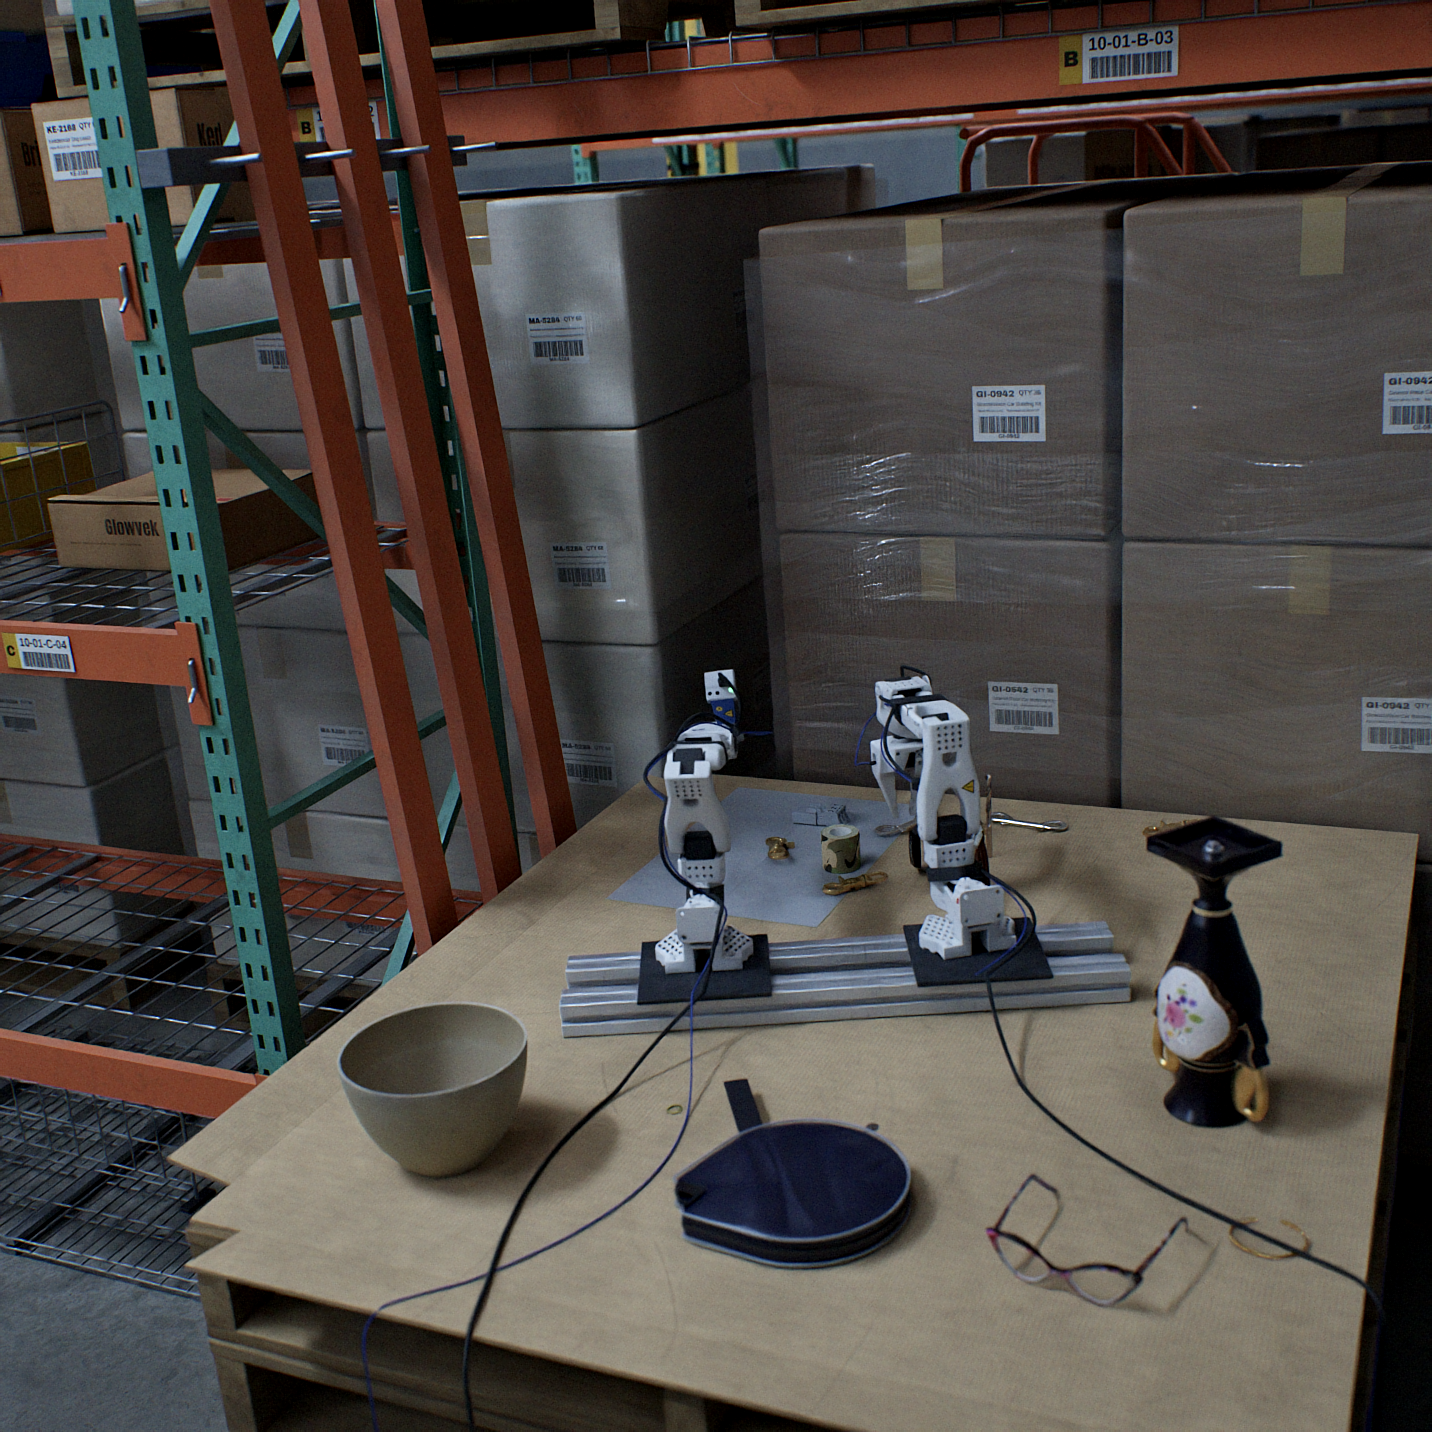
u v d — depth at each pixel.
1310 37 2.086
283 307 1.965
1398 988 1.863
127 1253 2.574
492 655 2.602
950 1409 1.291
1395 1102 1.879
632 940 2.114
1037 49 2.215
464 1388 1.371
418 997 1.996
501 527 2.349
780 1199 1.513
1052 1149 1.617
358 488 2.061
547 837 2.465
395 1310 1.437
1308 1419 1.261
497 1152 1.681
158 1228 2.633
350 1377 1.571
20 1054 2.407
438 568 2.210
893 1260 1.475
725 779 2.631
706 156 8.375
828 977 1.894
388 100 2.348
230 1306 1.613
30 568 2.484
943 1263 1.466
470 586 2.589
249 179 1.951
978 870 1.952
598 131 2.491
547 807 2.448
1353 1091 1.675
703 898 1.927
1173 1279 1.424
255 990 2.185
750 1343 1.385
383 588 2.102
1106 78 2.192
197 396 1.968
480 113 2.557
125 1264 2.523
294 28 2.105
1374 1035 1.773
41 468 2.661
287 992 2.194
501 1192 1.614
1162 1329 1.366
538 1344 1.382
